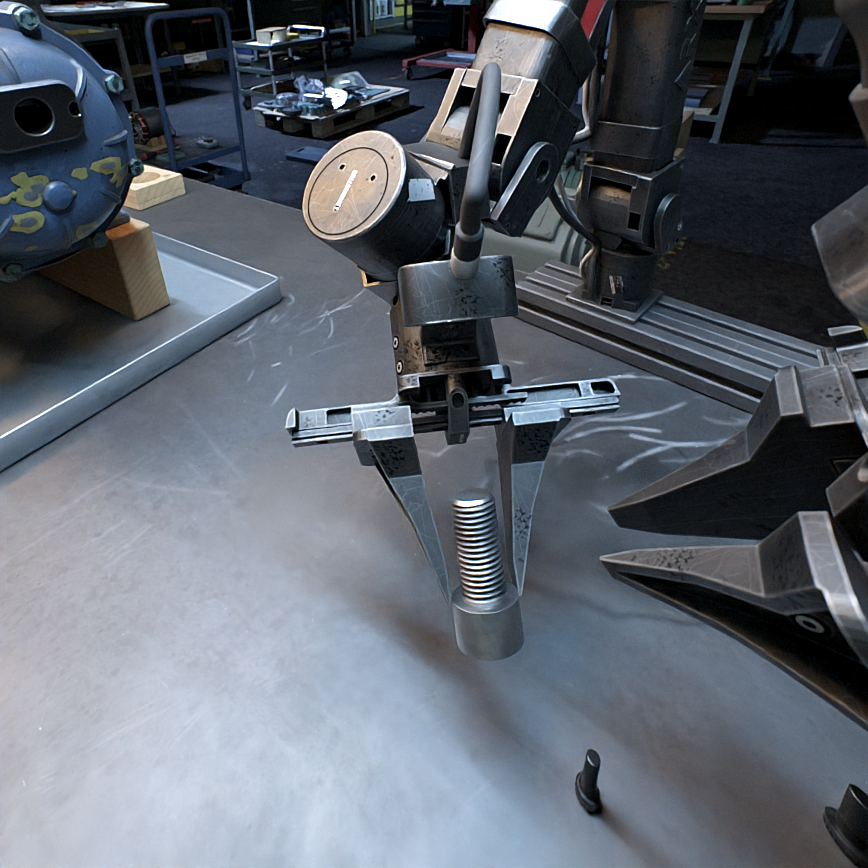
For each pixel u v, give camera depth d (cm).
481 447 46.4
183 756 29.3
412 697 31.0
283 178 358.4
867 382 21.8
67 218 44.2
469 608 25.0
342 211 27.7
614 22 43.2
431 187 28.8
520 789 28.0
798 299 227.9
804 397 19.6
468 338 29.0
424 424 29.8
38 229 42.7
